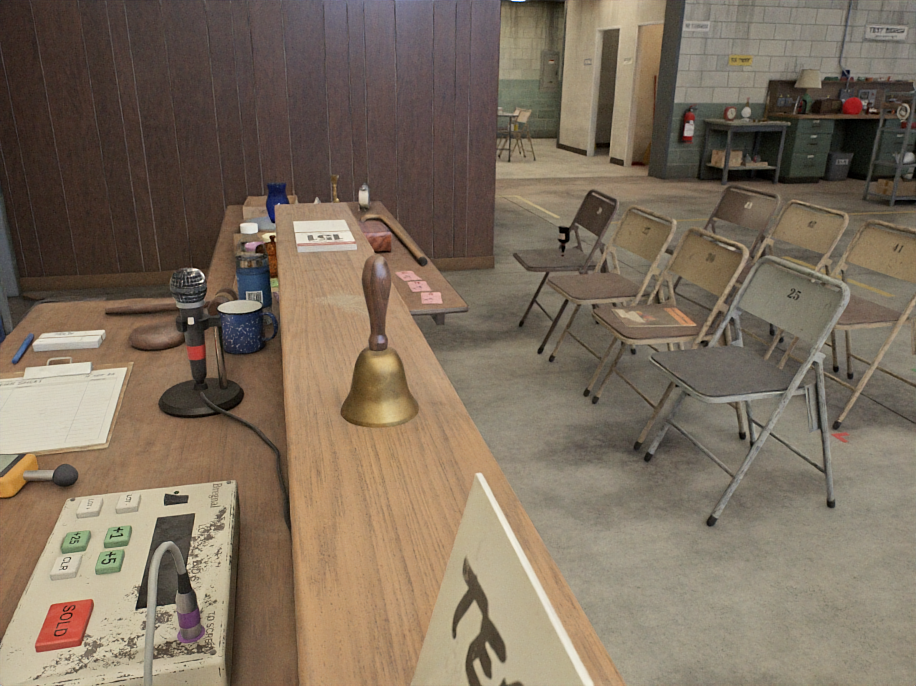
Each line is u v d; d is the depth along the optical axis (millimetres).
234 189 4813
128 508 760
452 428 632
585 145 12721
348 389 706
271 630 677
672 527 2369
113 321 1487
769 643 1892
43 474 895
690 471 2703
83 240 4702
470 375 3526
